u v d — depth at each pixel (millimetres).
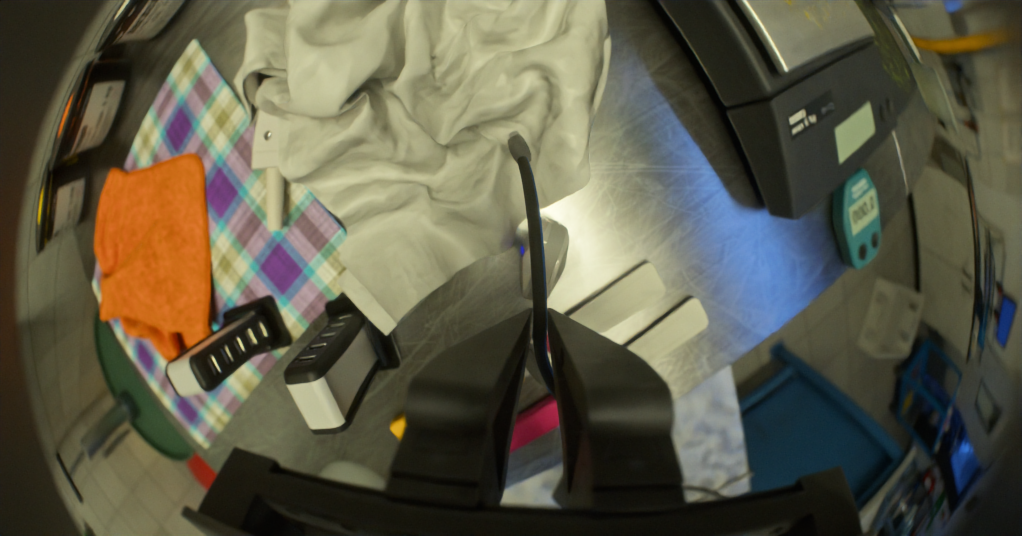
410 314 242
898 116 149
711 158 202
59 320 312
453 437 71
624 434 68
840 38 99
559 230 172
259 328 223
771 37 111
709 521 51
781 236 219
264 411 278
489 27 146
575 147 161
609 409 68
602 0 133
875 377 1351
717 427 474
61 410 392
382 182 196
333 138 151
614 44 178
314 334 249
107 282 175
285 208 213
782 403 1077
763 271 229
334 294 235
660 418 67
